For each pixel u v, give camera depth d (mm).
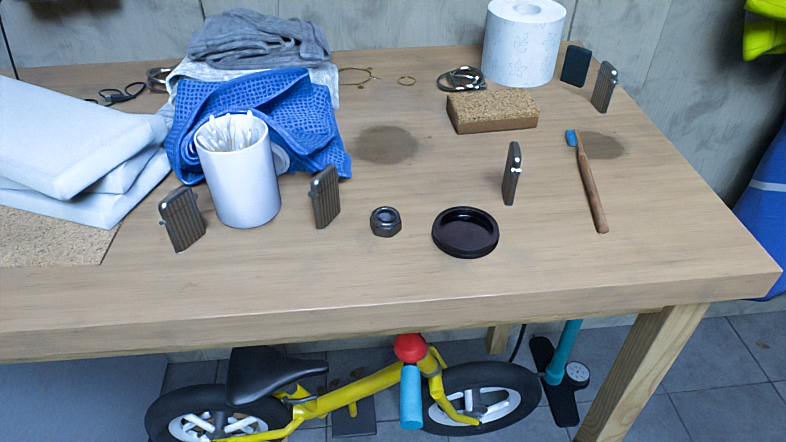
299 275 491
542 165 620
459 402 1339
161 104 735
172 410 1021
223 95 594
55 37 808
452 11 843
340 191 585
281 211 560
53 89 773
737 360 1423
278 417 1093
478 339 1483
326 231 536
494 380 1055
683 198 573
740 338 1480
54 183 463
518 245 520
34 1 728
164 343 474
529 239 526
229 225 534
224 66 670
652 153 639
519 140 661
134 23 807
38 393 808
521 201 571
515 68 748
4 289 479
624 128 682
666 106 1007
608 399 738
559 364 1302
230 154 472
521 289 477
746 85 991
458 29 865
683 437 1262
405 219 549
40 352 467
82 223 535
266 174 509
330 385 1376
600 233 532
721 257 505
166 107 665
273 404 1080
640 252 511
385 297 471
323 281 485
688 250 513
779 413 1304
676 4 869
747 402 1328
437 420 1200
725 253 509
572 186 590
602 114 708
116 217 534
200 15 809
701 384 1369
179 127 572
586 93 753
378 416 1311
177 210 488
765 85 995
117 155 514
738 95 1005
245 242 525
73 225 539
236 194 503
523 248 516
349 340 1427
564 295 482
